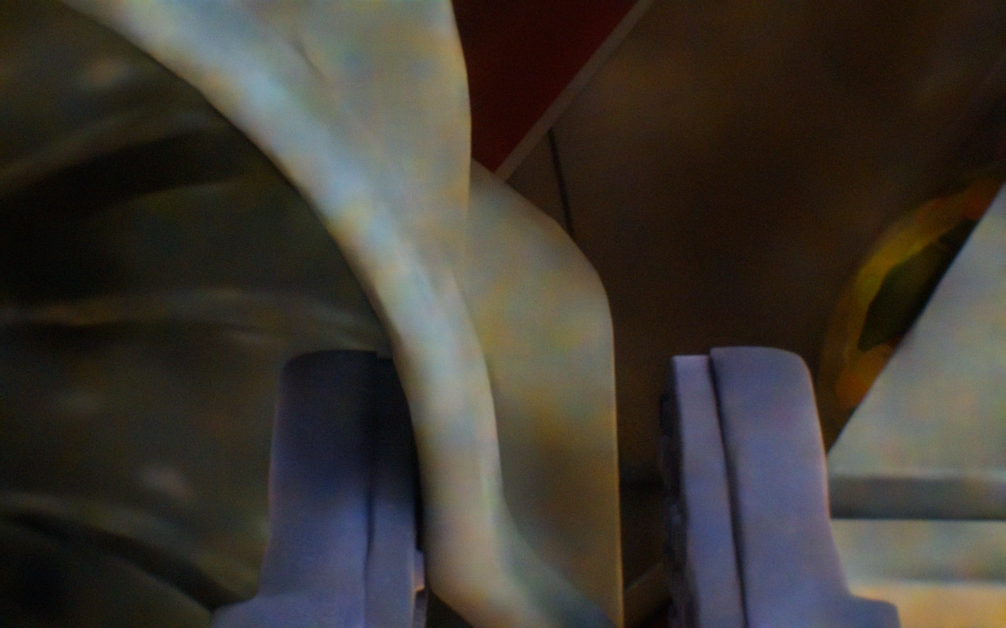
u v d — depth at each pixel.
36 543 0.345
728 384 0.233
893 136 1.304
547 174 1.385
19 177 0.311
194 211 0.319
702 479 0.223
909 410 0.427
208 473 0.336
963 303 0.458
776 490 0.222
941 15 1.272
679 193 1.360
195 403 0.332
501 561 0.219
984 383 0.430
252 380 0.329
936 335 0.449
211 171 0.316
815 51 1.303
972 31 1.269
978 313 0.454
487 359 0.250
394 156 0.223
